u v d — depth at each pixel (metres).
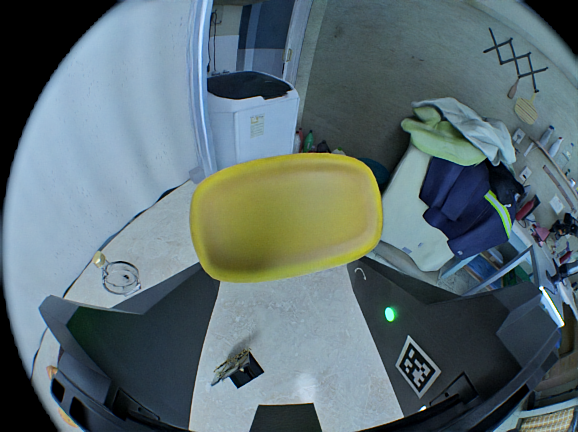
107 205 0.290
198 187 0.051
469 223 0.950
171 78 0.249
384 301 0.069
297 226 0.061
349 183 0.063
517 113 0.702
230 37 0.670
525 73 0.414
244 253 0.057
